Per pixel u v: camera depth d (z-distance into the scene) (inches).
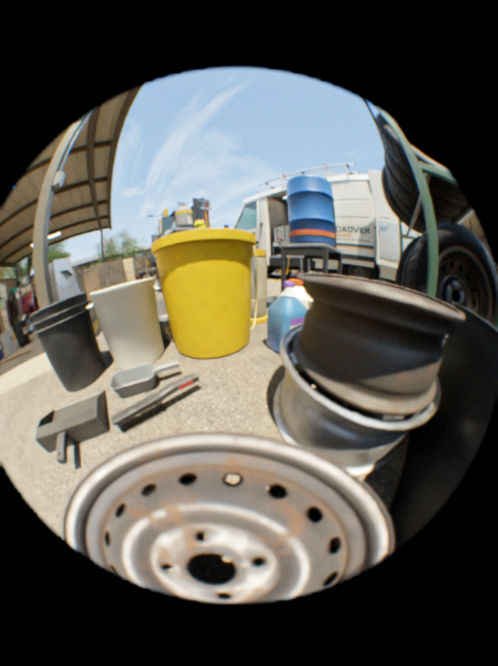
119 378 18.87
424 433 5.41
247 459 7.19
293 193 30.66
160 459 6.78
